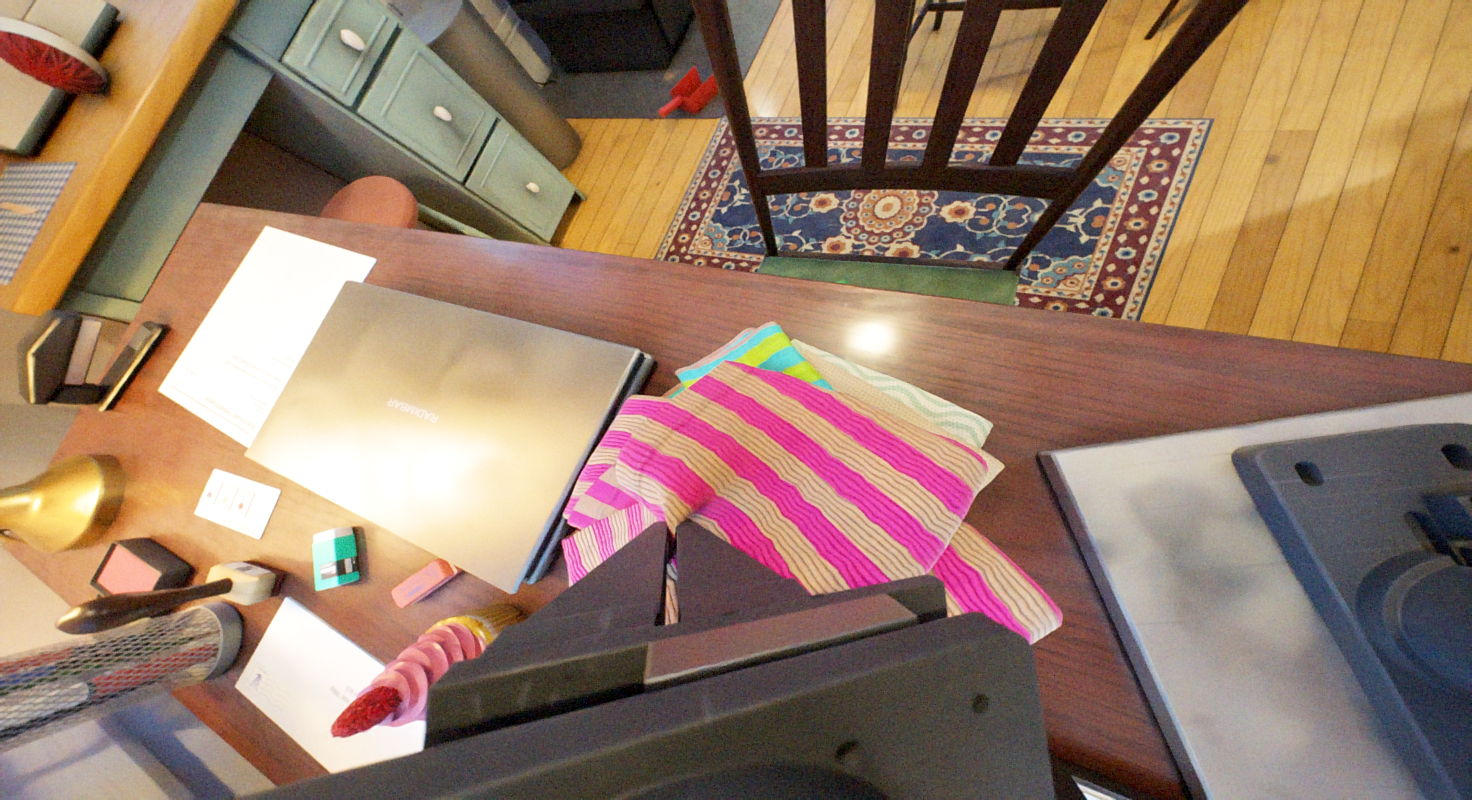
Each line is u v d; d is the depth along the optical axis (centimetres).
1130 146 88.6
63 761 24.3
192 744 27.8
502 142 97.8
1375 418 13.9
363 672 24.4
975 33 27.2
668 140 124.3
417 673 17.5
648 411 20.5
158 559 30.5
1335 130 79.8
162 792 24.0
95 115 55.7
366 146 84.1
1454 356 69.1
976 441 17.3
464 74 98.3
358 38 68.4
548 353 22.4
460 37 92.3
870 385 17.7
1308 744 12.9
